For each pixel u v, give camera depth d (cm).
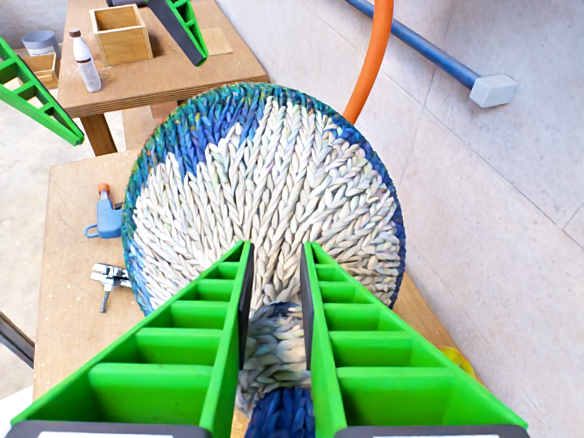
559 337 42.2
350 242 16.6
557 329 42.2
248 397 10.3
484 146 46.0
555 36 34.4
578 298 38.8
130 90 105.6
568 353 41.5
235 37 132.2
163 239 17.4
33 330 148.9
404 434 5.3
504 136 42.8
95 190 77.4
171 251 17.3
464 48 45.0
